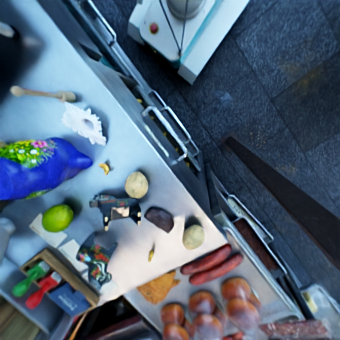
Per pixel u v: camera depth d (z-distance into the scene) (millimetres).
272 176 487
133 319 773
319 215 306
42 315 482
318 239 275
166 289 698
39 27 298
